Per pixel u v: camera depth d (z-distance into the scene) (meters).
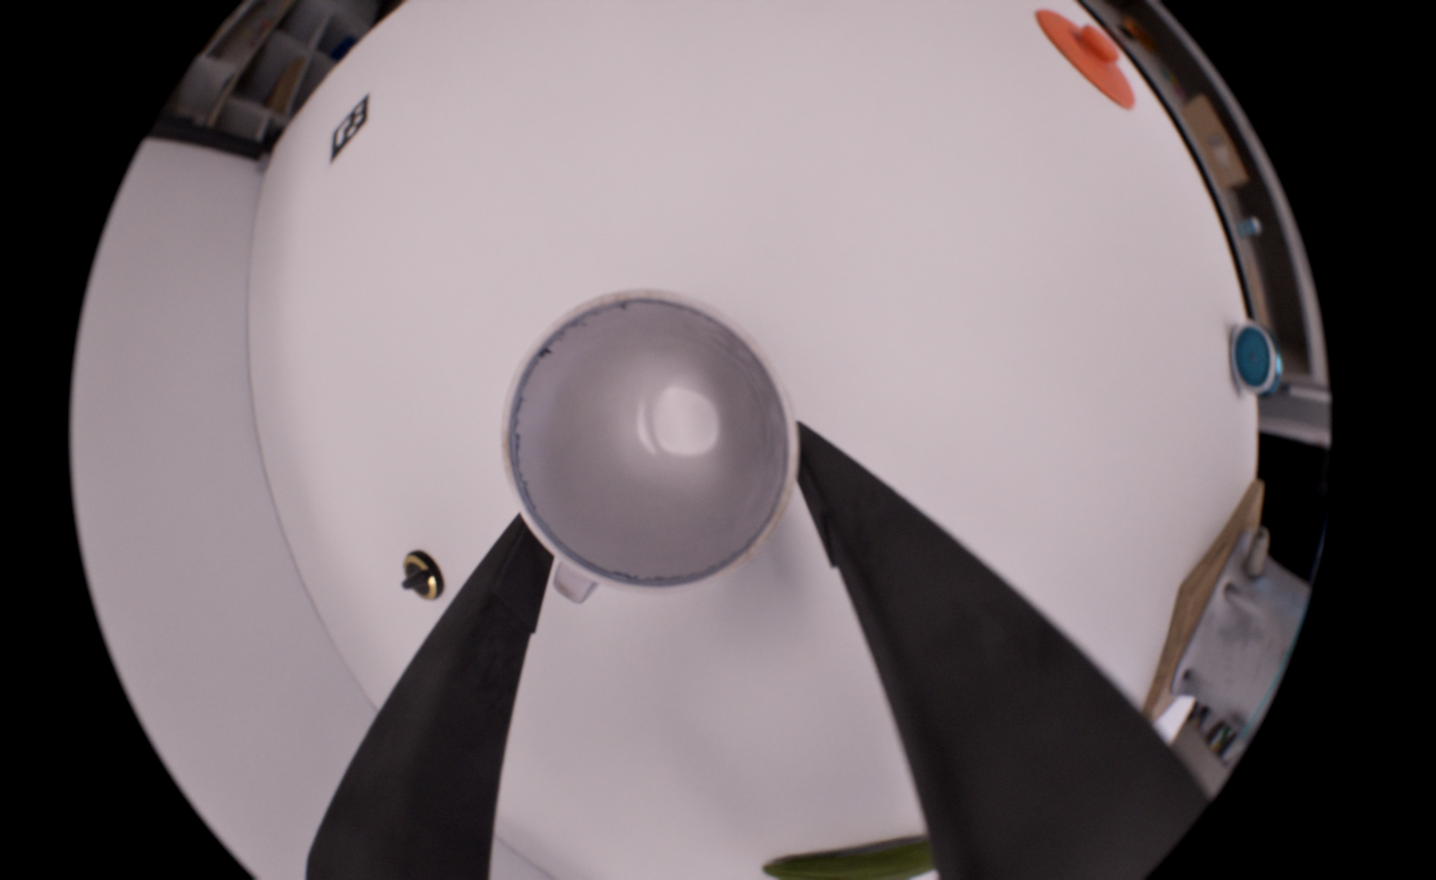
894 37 0.103
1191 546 0.101
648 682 0.155
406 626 0.179
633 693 0.158
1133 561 0.113
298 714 0.132
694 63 0.119
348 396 0.164
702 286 0.132
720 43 0.116
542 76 0.128
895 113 0.111
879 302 0.124
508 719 0.059
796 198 0.123
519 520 0.095
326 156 0.154
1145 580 0.112
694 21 0.115
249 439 0.185
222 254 0.143
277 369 0.179
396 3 0.852
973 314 0.119
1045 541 0.123
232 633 0.109
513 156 0.135
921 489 0.129
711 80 0.120
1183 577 0.103
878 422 0.129
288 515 0.195
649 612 0.150
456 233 0.143
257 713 0.093
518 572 0.083
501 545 0.087
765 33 0.112
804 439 0.085
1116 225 0.096
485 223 0.141
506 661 0.067
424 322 0.150
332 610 0.198
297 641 0.171
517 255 0.140
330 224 0.157
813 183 0.122
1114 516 0.115
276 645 0.148
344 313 0.160
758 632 0.145
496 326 0.145
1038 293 0.112
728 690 0.150
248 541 0.160
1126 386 0.107
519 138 0.134
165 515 0.074
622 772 0.169
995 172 0.108
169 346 0.088
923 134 0.111
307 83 0.614
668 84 0.122
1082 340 0.110
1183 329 0.092
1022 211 0.108
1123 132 0.079
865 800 0.151
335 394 0.167
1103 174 0.092
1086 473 0.116
